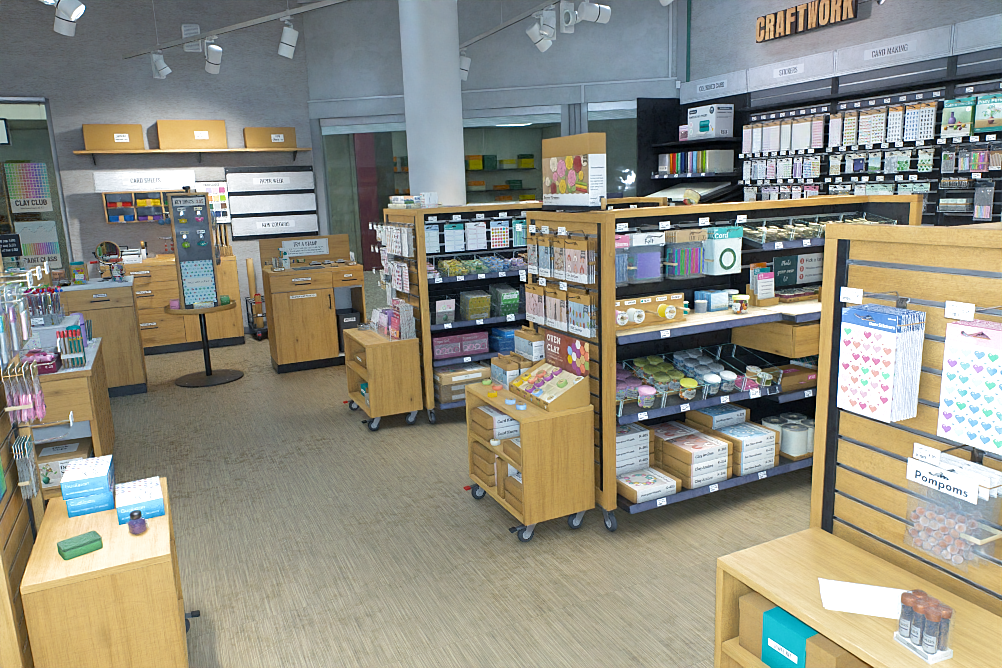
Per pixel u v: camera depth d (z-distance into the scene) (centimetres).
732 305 329.2
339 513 338.6
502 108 742.9
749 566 172.6
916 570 168.8
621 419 298.6
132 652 190.1
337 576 283.2
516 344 345.3
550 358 328.5
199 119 732.1
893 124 502.3
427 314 445.6
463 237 469.4
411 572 284.0
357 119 772.4
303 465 400.1
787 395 336.4
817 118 559.2
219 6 723.0
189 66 720.4
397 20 741.1
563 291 312.1
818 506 192.3
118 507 206.7
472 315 460.9
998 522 150.0
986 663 135.7
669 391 318.5
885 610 152.7
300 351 604.6
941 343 156.8
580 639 238.2
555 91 726.3
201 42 721.4
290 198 777.1
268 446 432.5
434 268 468.2
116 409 521.4
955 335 144.3
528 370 330.0
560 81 724.6
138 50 662.7
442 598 265.2
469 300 456.0
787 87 588.9
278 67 755.8
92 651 185.7
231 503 354.2
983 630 145.4
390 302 481.6
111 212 711.0
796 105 582.9
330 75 765.1
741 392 325.4
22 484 206.5
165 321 694.2
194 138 710.8
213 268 574.4
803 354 327.2
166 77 713.3
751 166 634.0
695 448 314.6
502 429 328.6
